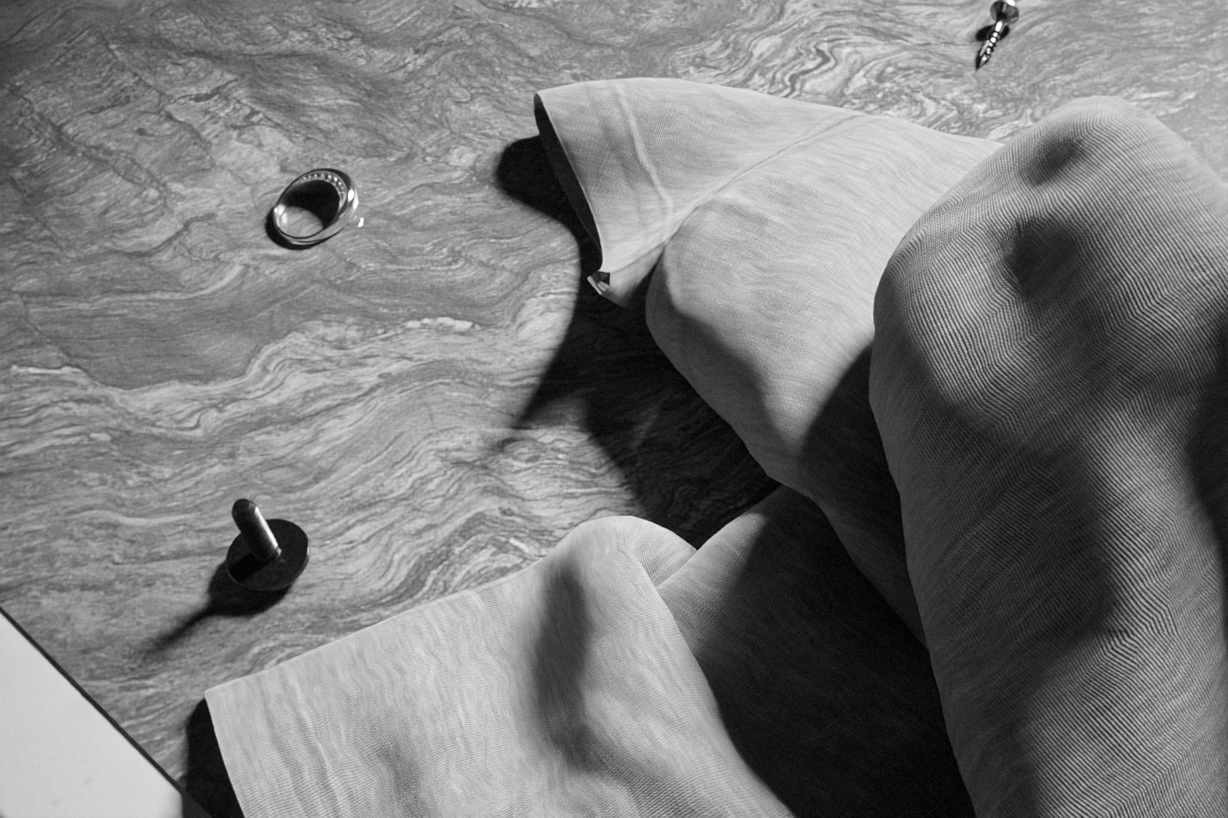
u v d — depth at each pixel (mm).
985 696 244
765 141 367
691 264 337
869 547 297
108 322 382
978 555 246
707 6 429
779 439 309
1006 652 242
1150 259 235
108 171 414
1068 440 237
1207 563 236
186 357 373
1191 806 237
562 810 270
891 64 409
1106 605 234
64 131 425
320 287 382
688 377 338
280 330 375
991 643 245
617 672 278
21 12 457
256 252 391
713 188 360
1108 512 234
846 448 305
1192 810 237
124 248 397
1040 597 239
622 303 345
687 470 340
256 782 295
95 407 367
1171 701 234
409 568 333
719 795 257
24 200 410
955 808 275
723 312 329
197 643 327
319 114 419
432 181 400
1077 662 235
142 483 353
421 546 336
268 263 389
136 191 408
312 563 336
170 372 371
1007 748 239
